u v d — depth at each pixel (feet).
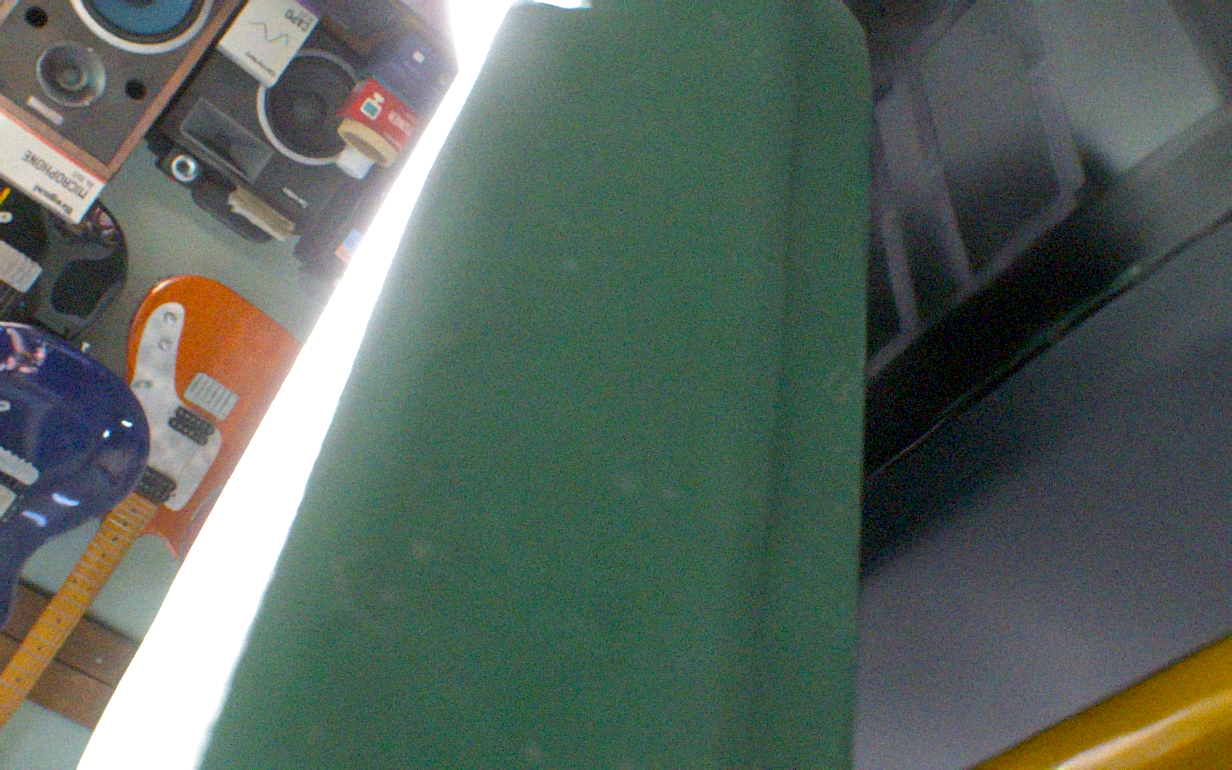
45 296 6.456
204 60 6.603
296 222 6.747
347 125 6.262
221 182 6.800
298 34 6.505
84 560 6.655
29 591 6.962
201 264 7.255
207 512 6.410
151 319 6.680
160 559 7.314
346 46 6.835
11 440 5.950
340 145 6.811
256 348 6.935
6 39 5.936
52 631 6.627
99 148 6.157
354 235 6.785
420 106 6.331
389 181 6.852
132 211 7.066
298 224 6.752
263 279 7.416
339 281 6.852
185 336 6.770
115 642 7.186
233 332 6.873
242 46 6.396
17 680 6.583
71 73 6.066
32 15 6.190
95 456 6.120
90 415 6.092
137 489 6.758
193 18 6.268
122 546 6.727
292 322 7.514
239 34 6.386
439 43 6.041
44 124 6.036
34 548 6.074
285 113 6.749
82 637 7.106
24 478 5.954
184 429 6.783
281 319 7.484
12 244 6.364
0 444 5.931
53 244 6.443
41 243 6.419
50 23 6.011
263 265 7.408
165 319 6.667
